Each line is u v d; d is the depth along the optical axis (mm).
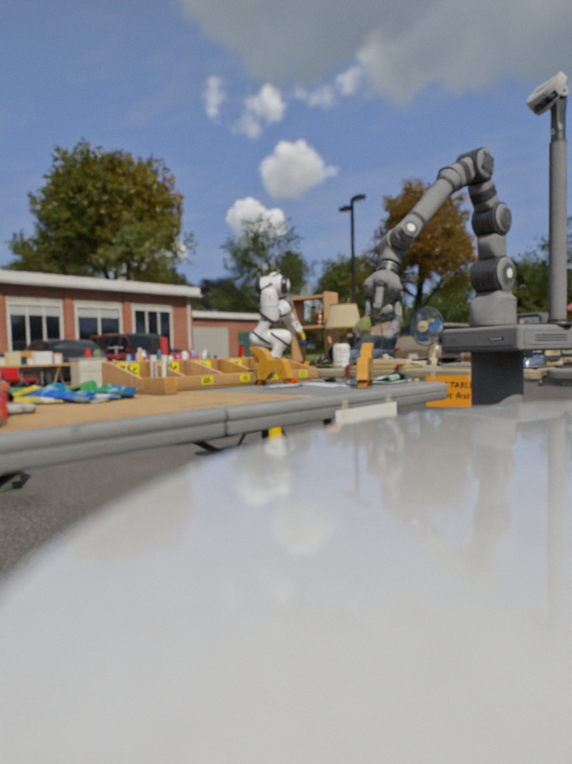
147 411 1007
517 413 659
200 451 4928
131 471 4138
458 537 230
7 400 1216
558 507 269
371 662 139
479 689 127
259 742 111
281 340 3356
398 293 1608
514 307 1854
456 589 180
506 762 104
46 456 768
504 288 1850
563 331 1749
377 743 110
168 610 170
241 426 1041
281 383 1852
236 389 1591
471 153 1777
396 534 236
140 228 32171
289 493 309
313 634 154
